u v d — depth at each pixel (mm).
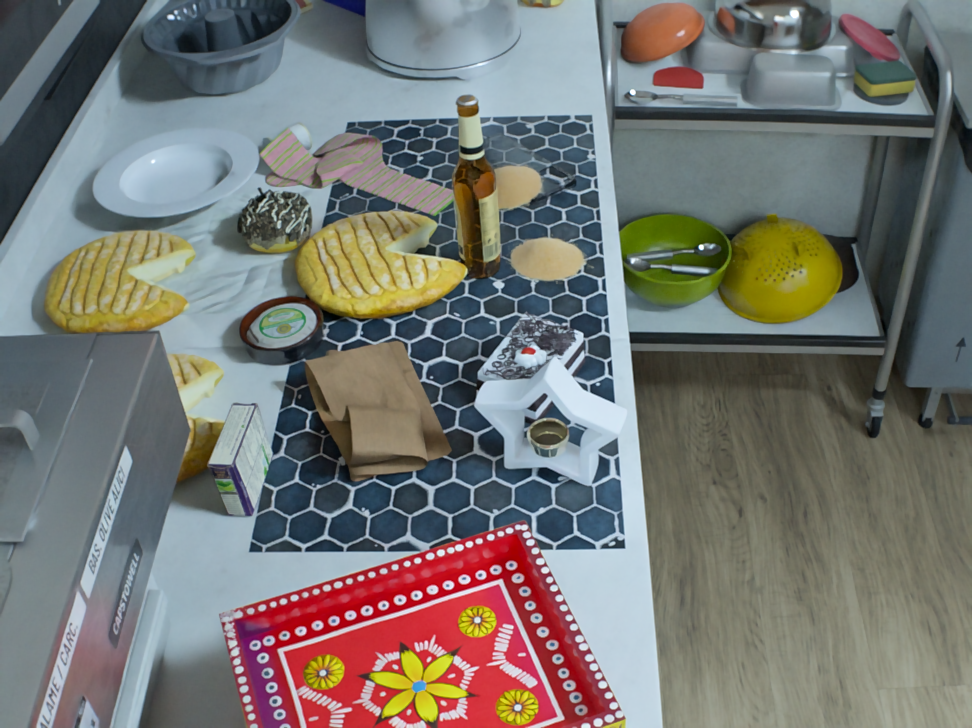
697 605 2100
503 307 1310
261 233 1370
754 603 2097
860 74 1918
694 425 2432
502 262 1371
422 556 898
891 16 2124
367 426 1115
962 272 2091
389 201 1475
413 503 1104
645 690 947
